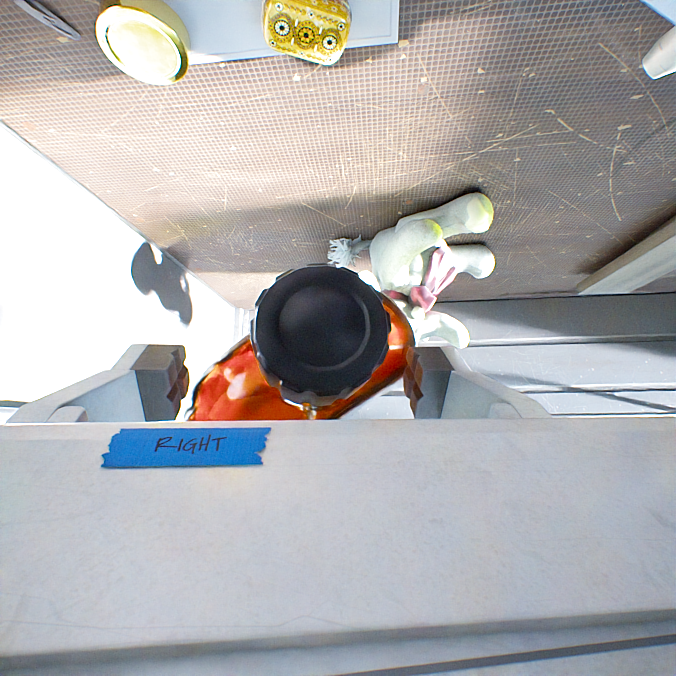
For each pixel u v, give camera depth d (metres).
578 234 0.612
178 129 0.386
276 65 0.319
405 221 0.536
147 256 0.610
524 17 0.283
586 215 0.556
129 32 0.270
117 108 0.360
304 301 0.086
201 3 0.269
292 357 0.083
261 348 0.082
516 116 0.375
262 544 0.052
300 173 0.456
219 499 0.058
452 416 0.115
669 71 0.254
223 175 0.458
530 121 0.381
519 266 0.734
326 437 0.071
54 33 0.291
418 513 0.058
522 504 0.061
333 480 0.063
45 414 0.083
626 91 0.348
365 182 0.474
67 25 0.283
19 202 0.393
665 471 0.069
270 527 0.055
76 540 0.051
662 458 0.072
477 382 0.106
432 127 0.387
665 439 0.077
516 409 0.095
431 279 0.549
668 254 0.584
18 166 0.394
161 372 0.104
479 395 0.105
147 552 0.050
